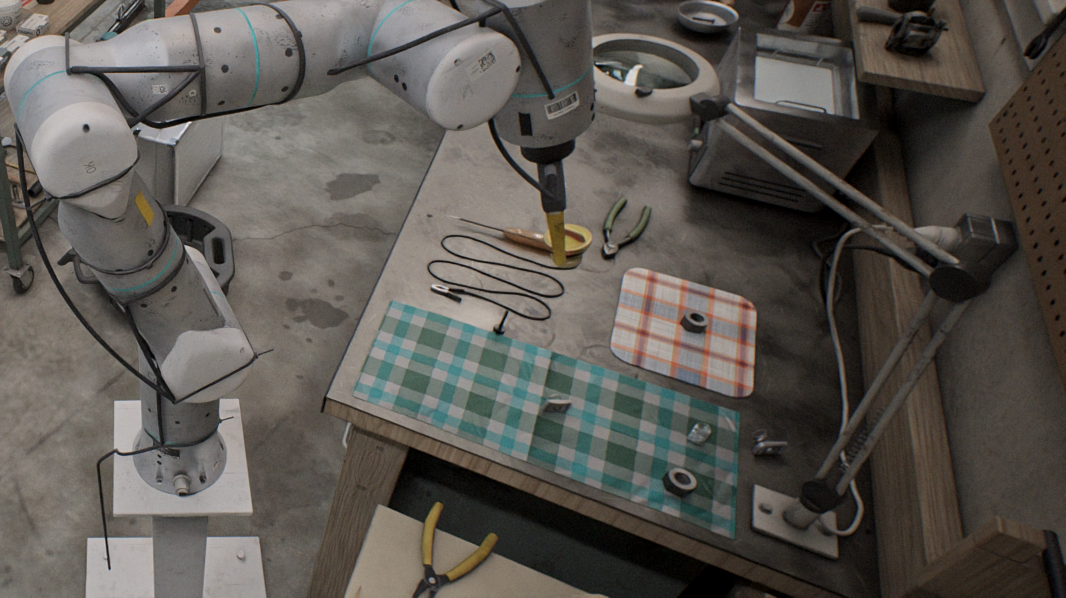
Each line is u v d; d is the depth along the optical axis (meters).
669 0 2.008
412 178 2.982
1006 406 0.957
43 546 2.061
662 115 1.001
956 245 1.076
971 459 0.983
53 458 2.241
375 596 1.164
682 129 1.647
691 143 1.512
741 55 1.484
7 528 2.102
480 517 1.433
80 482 2.183
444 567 1.188
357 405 1.228
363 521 1.459
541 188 0.883
